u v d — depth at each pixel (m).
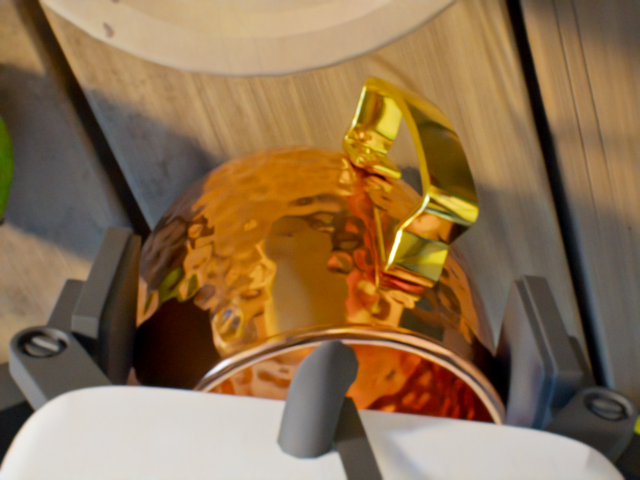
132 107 0.275
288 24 0.154
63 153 0.280
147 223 0.315
